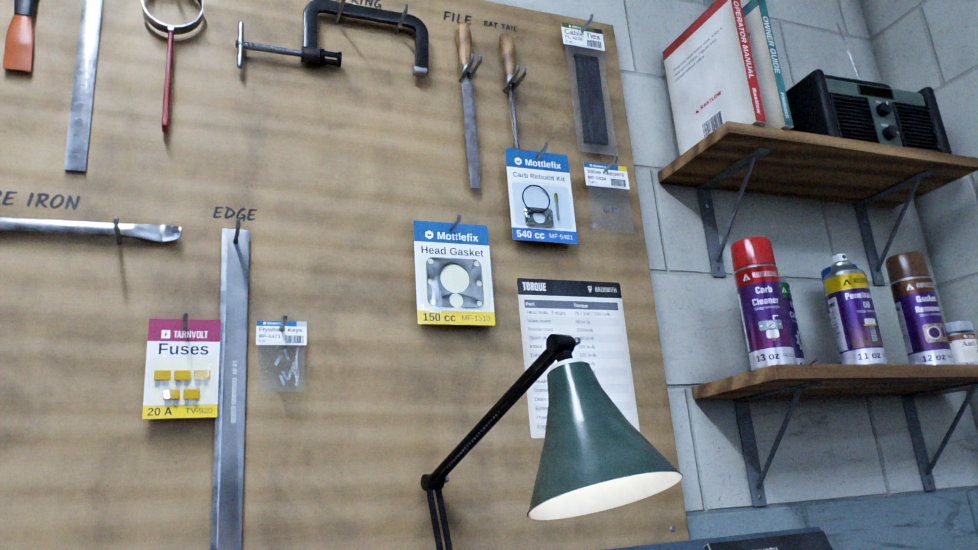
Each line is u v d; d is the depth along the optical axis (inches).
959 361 51.29
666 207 52.94
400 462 39.66
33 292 35.78
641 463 26.77
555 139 50.31
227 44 43.62
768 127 47.88
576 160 50.40
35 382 34.63
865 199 59.30
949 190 60.28
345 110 45.12
